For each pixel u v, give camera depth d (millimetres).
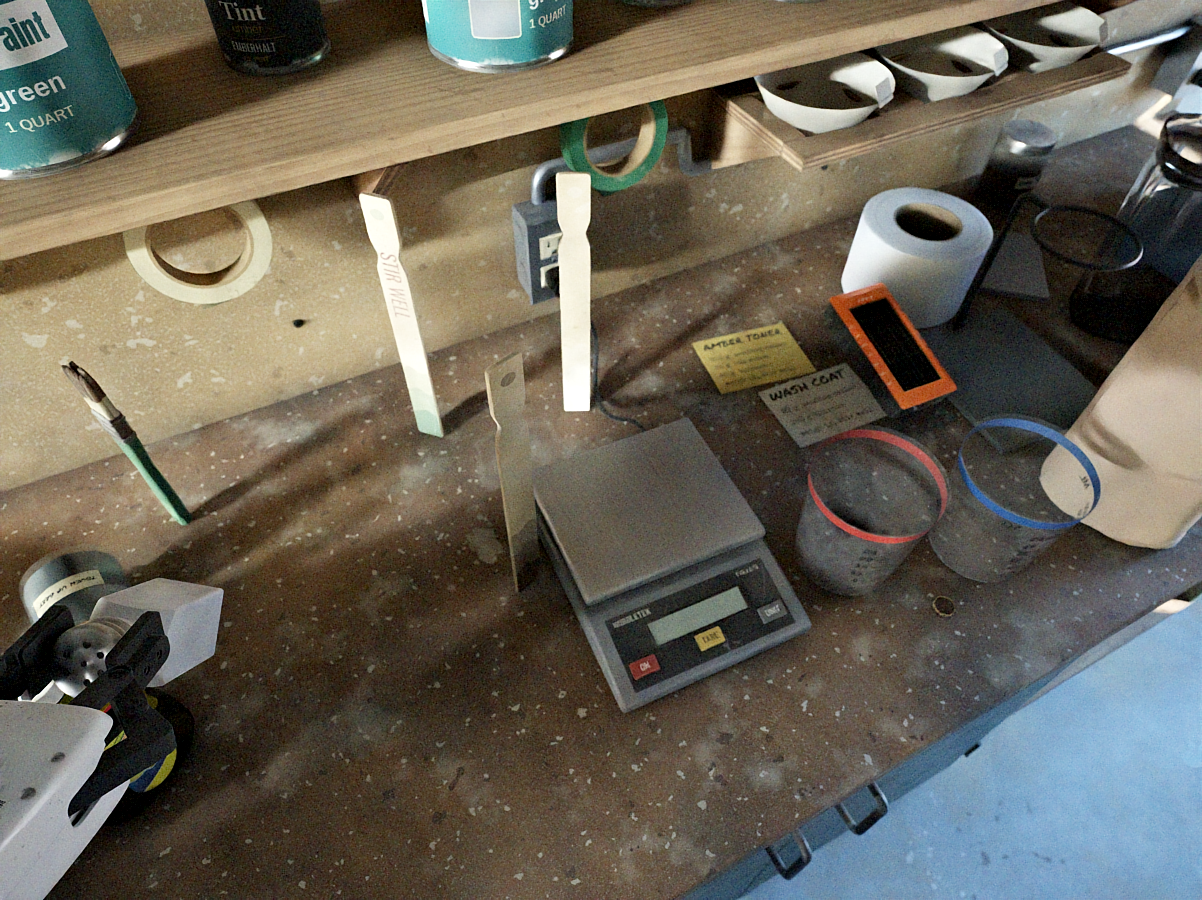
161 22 578
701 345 948
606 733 648
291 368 856
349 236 775
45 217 431
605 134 832
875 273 945
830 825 1057
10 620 706
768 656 694
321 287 801
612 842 595
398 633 703
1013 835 1428
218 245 719
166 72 540
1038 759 1515
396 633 703
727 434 859
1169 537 753
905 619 719
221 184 462
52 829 311
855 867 1390
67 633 401
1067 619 721
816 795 619
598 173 780
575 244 701
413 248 820
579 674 681
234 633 701
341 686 671
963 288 943
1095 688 1609
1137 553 768
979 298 1014
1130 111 1282
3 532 765
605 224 922
